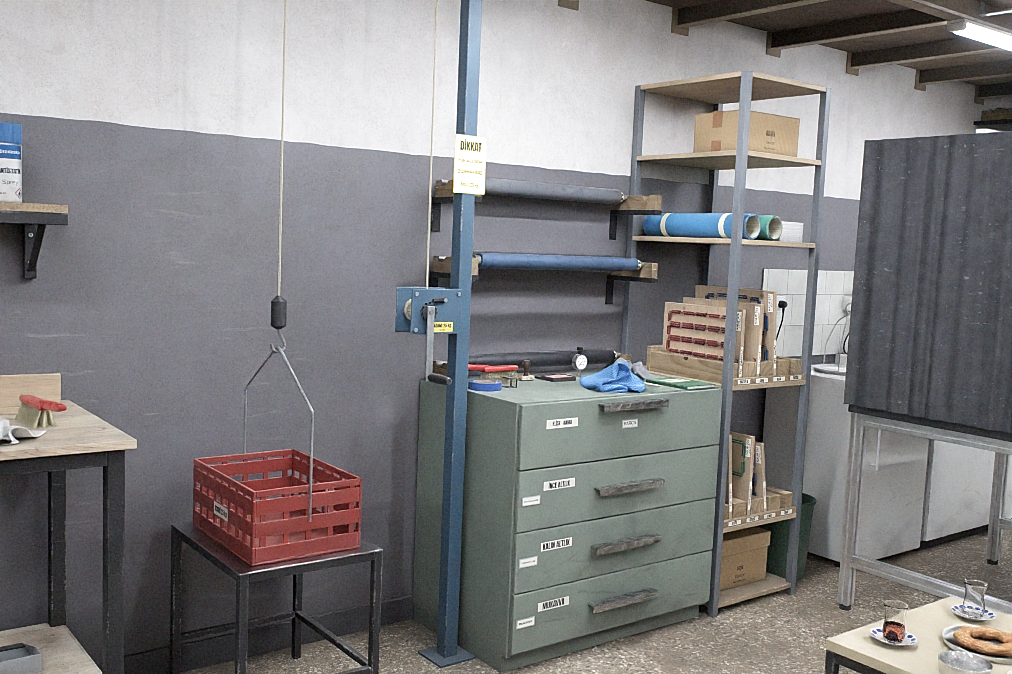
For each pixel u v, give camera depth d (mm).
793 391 4551
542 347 3861
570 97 3819
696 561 3642
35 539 2806
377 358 3419
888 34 4416
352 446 3395
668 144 4165
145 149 2879
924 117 5306
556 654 3332
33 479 2786
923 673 2191
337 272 3293
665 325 4028
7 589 2774
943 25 4202
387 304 3421
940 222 3508
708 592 3702
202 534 2865
